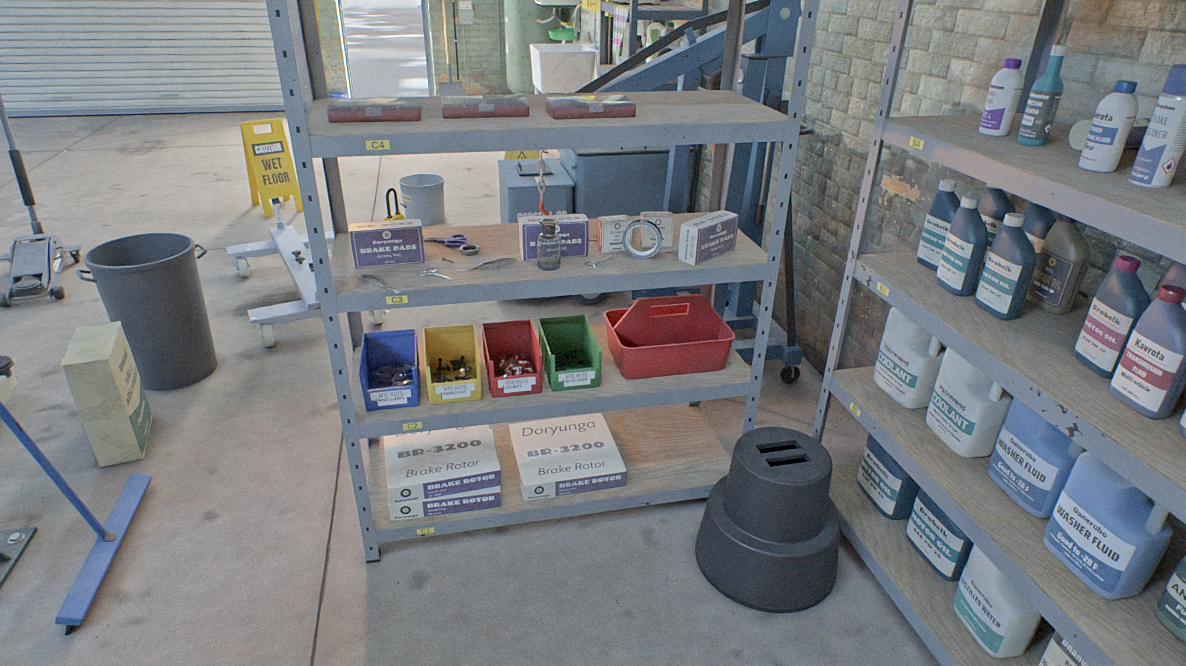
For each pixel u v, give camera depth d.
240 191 5.334
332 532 2.258
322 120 1.690
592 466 2.283
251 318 3.199
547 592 2.063
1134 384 1.344
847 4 2.717
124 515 2.223
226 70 7.609
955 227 1.774
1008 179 1.447
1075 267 1.648
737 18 2.076
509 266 1.911
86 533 2.235
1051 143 1.618
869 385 2.138
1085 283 1.819
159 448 2.615
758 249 2.054
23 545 2.164
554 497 2.242
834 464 2.605
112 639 1.898
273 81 7.753
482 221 4.847
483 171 5.930
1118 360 1.429
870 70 2.610
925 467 1.799
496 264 1.896
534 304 3.731
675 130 1.732
